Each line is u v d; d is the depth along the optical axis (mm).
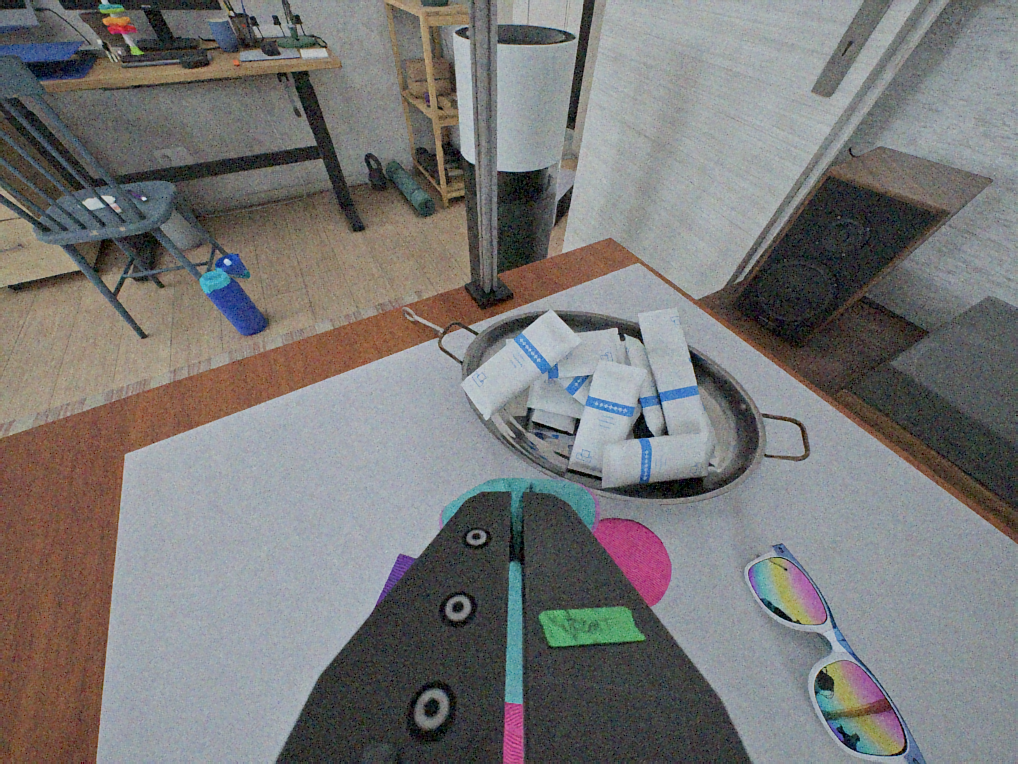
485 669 60
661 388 364
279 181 2122
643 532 326
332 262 1789
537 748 50
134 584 294
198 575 299
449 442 382
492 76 319
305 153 1806
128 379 1306
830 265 554
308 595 292
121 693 252
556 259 602
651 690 58
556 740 51
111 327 1469
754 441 354
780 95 643
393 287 1676
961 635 285
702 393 423
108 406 401
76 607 283
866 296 759
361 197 2225
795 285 604
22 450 365
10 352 1373
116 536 317
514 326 458
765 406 421
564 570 82
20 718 244
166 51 1411
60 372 1318
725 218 812
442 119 1807
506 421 398
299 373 436
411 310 481
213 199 2033
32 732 240
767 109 670
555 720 53
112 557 306
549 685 58
